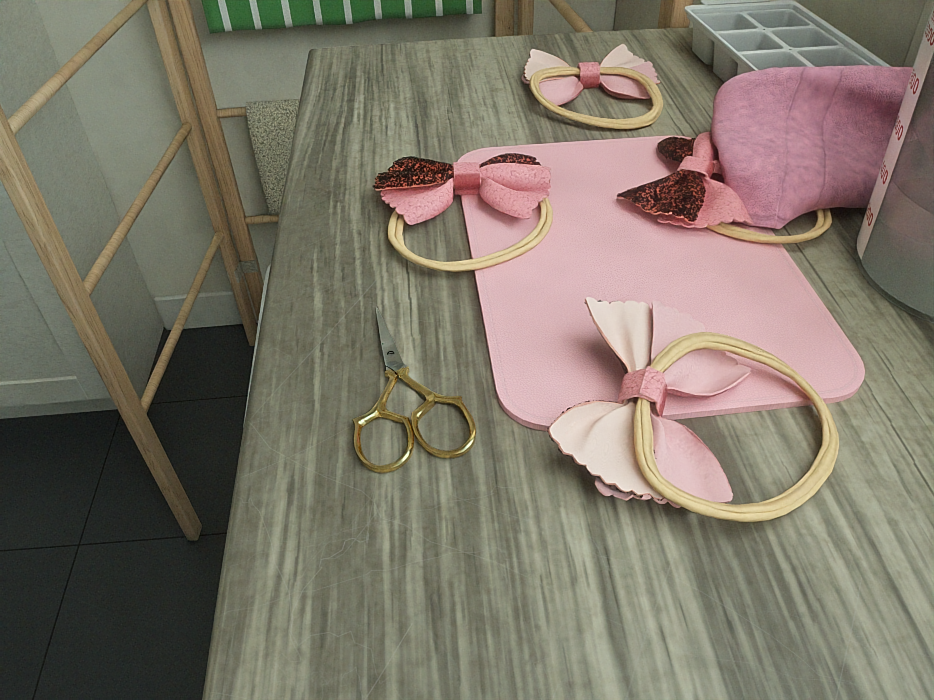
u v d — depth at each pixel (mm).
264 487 312
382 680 251
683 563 281
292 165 513
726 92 480
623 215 449
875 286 401
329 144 533
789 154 442
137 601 1225
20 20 1161
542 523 296
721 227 430
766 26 640
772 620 263
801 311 380
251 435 333
